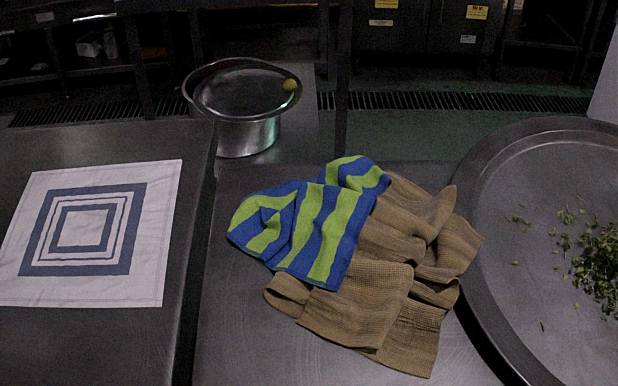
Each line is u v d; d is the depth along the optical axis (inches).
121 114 96.92
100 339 18.74
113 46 93.39
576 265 19.25
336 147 67.29
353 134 85.51
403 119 89.05
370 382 16.05
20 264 21.47
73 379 17.20
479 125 88.04
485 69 104.60
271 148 75.35
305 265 18.81
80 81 102.26
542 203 22.41
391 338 17.30
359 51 96.05
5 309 19.44
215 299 18.66
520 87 99.25
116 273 21.36
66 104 95.12
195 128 29.72
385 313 17.18
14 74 93.82
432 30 91.97
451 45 94.34
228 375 16.24
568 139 26.05
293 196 22.67
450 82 99.58
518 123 25.83
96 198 25.07
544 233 20.94
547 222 21.45
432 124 87.98
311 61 96.62
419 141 84.12
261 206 21.58
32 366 17.41
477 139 84.78
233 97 67.75
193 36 92.25
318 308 17.77
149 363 18.06
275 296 18.70
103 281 20.99
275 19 120.34
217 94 68.45
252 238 20.79
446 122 88.54
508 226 21.32
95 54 96.17
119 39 94.41
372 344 16.52
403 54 108.63
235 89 69.35
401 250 18.32
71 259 21.87
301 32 117.06
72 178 26.31
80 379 17.23
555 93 98.15
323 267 18.26
